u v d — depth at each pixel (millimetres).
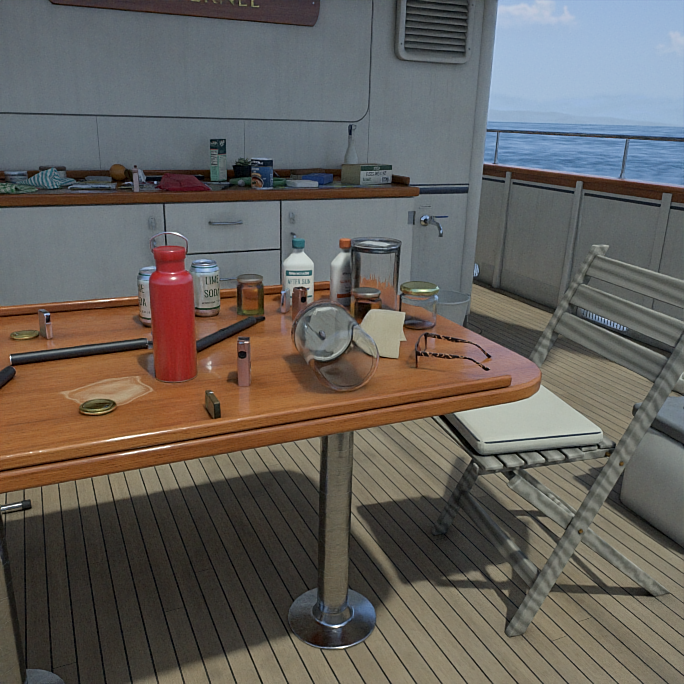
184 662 1516
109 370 1193
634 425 1526
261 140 3126
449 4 3292
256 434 984
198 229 2571
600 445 1579
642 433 1534
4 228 2295
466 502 1949
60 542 1923
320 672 1499
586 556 1928
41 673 1466
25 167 2758
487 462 1481
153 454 925
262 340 1374
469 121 3552
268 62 3027
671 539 2018
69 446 878
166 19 2803
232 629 1617
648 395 1524
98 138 2839
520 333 3945
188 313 1122
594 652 1578
